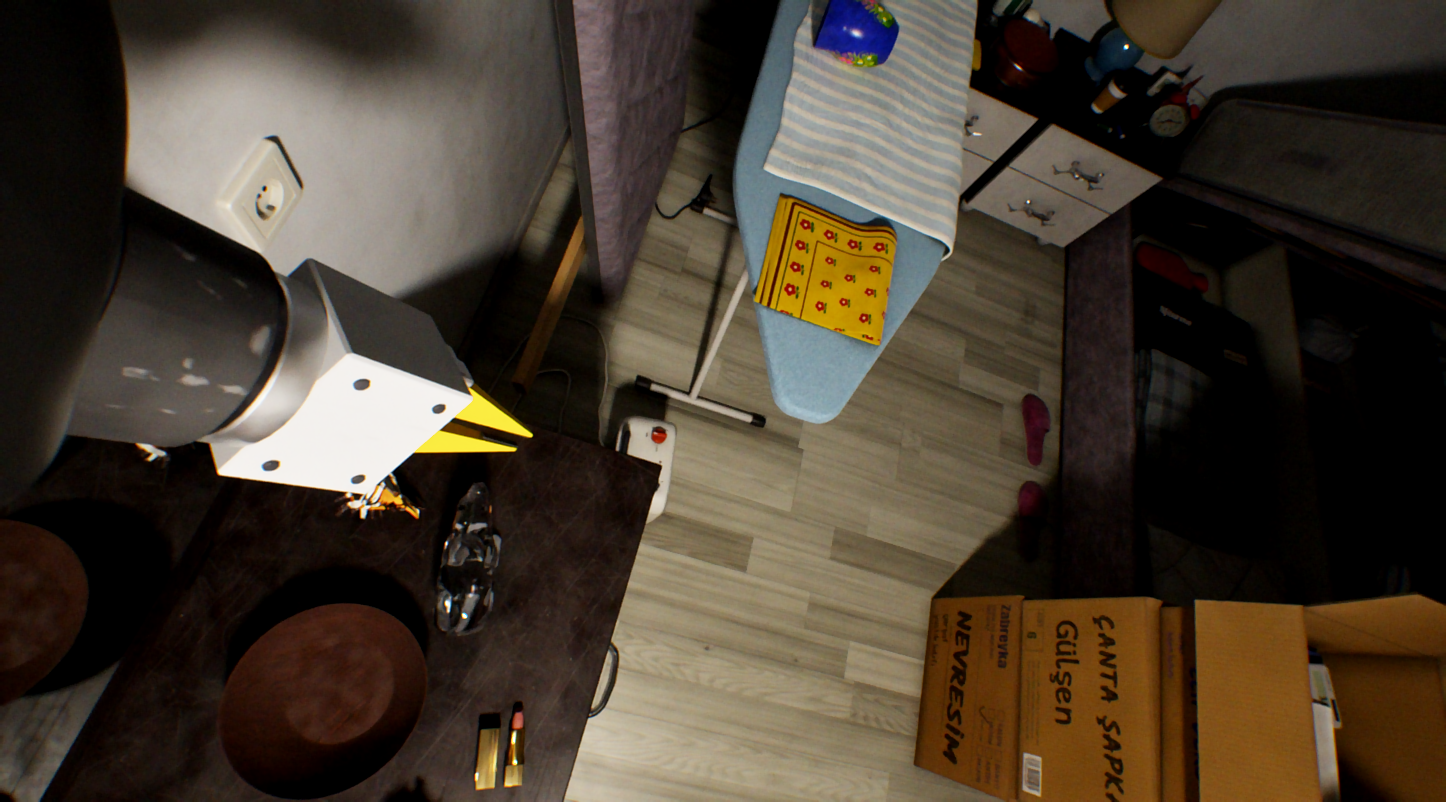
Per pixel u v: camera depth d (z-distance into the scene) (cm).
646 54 125.3
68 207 8.3
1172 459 188.7
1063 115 183.0
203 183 52.6
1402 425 243.6
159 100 45.7
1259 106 176.2
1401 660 103.2
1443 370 235.4
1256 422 210.5
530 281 171.8
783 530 171.2
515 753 67.3
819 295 90.5
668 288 184.2
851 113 105.0
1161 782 104.0
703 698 151.4
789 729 155.1
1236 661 97.6
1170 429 192.5
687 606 157.1
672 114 174.2
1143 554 188.9
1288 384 216.5
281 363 22.7
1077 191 205.5
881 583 175.0
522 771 66.9
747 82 214.7
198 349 19.8
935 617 173.3
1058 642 131.5
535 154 161.2
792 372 85.7
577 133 116.8
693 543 162.5
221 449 24.8
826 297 90.7
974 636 155.9
